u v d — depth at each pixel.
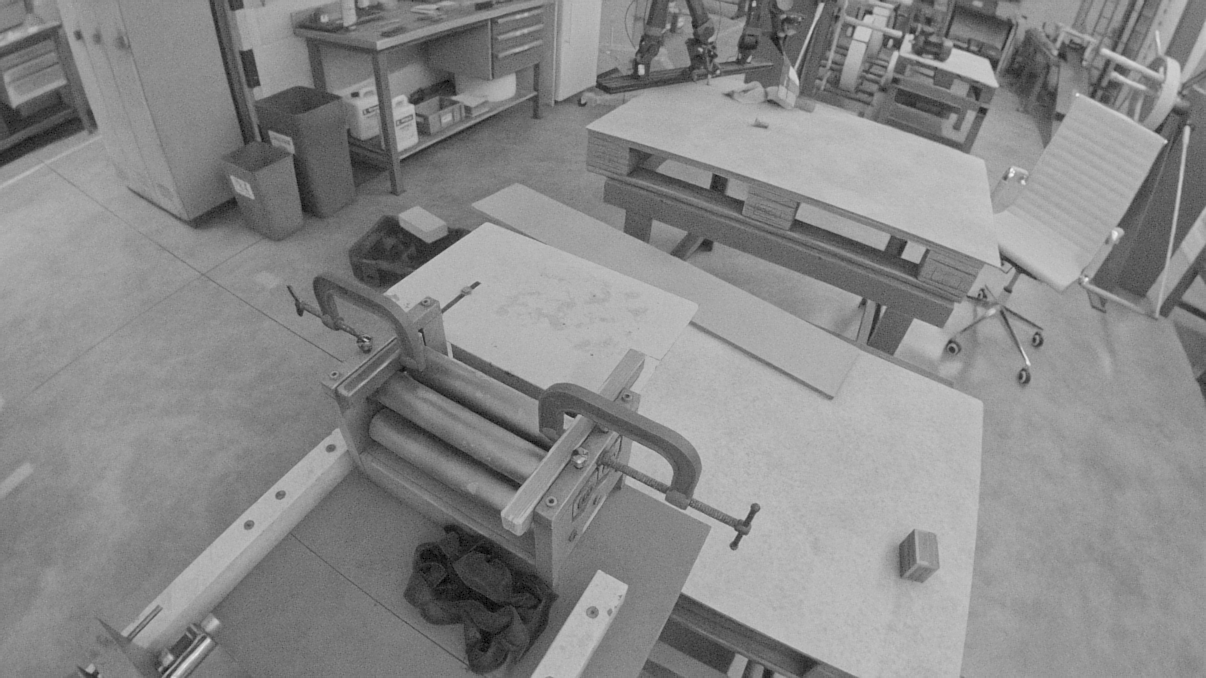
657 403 1.153
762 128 1.820
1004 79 7.286
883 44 7.525
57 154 3.193
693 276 1.472
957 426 1.176
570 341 0.902
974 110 3.789
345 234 2.651
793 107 2.031
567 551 0.691
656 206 1.708
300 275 2.390
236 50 2.400
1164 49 4.713
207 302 2.202
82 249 2.400
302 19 2.551
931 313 1.468
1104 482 1.912
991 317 2.477
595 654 0.666
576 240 1.546
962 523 0.989
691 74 1.944
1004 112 5.775
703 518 0.965
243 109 2.586
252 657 0.601
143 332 2.030
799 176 1.567
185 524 1.477
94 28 1.974
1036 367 2.401
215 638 0.608
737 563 0.906
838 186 1.549
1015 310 2.733
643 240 1.808
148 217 2.649
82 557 1.326
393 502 0.794
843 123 1.969
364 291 0.696
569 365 0.862
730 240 1.653
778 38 1.941
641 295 1.010
